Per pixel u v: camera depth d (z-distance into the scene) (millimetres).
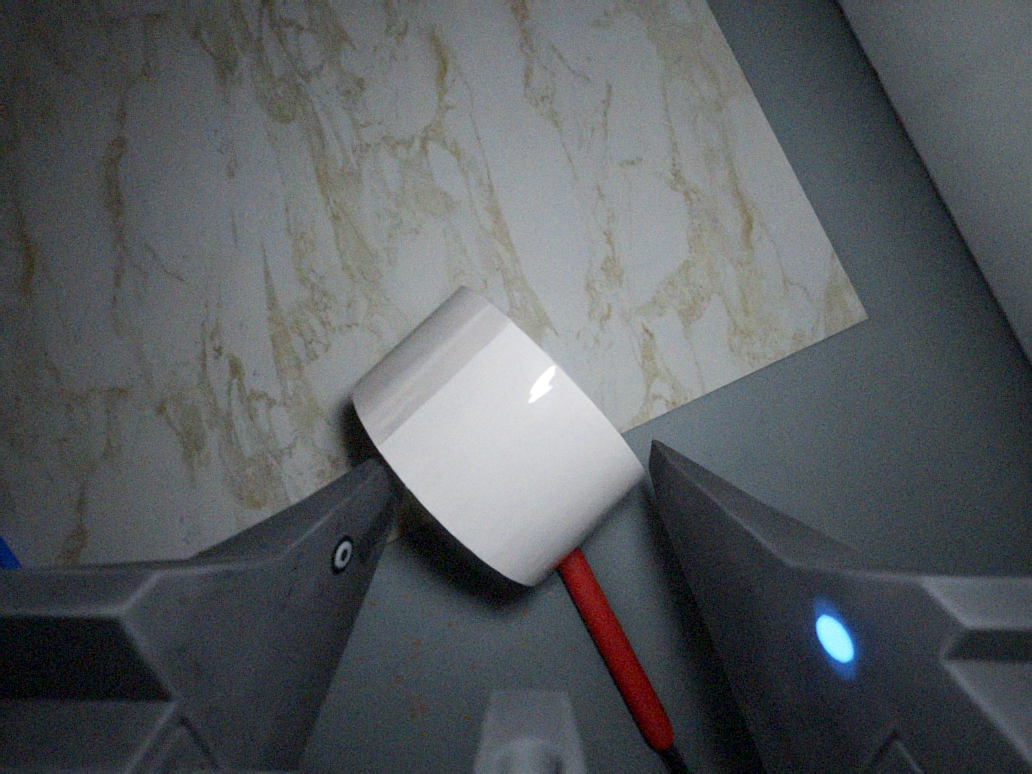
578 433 101
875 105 206
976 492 194
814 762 65
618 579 190
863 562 68
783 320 198
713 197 201
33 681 51
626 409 194
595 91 204
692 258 199
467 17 205
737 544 81
